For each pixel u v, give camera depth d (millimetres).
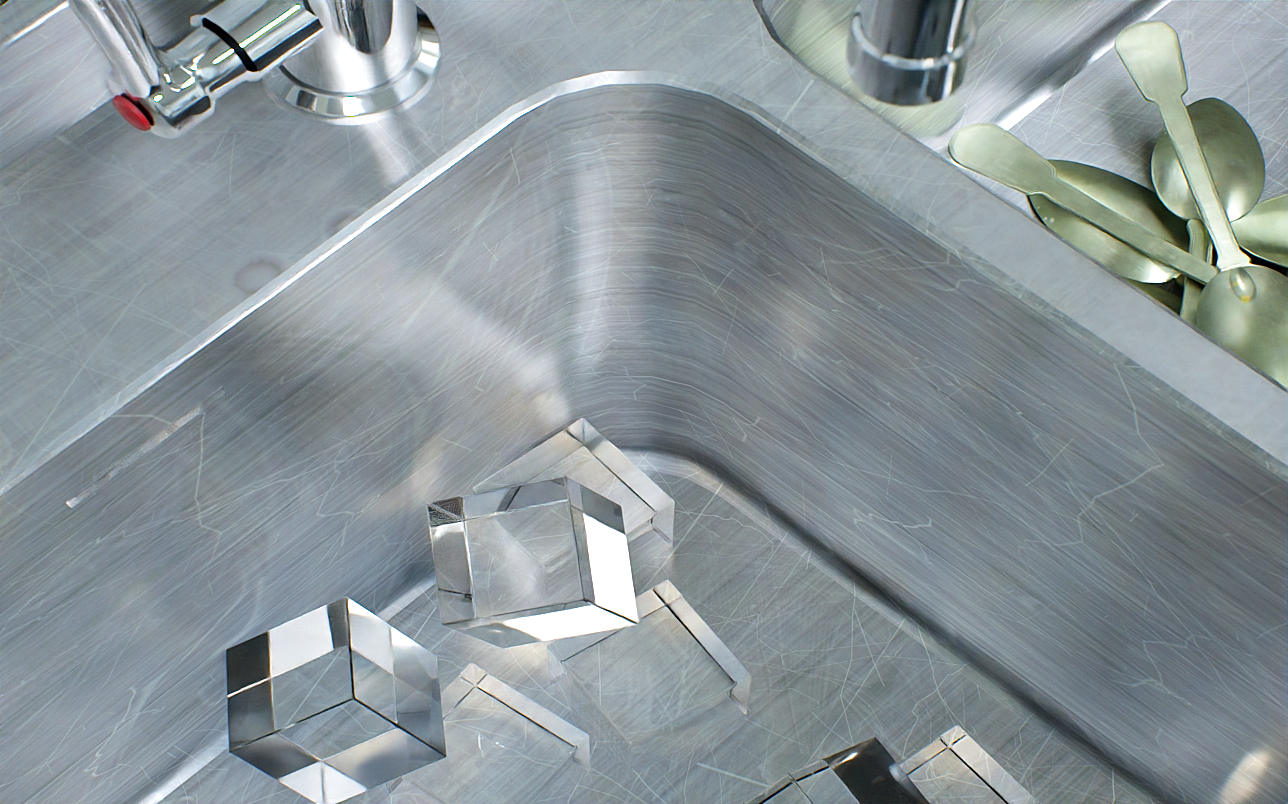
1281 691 888
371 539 1003
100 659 909
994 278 814
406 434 956
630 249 942
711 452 1071
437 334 913
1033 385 846
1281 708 897
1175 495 837
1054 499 896
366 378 899
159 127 775
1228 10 1192
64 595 855
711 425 1049
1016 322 824
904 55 582
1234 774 962
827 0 944
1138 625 925
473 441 1005
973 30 588
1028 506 914
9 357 796
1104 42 1182
